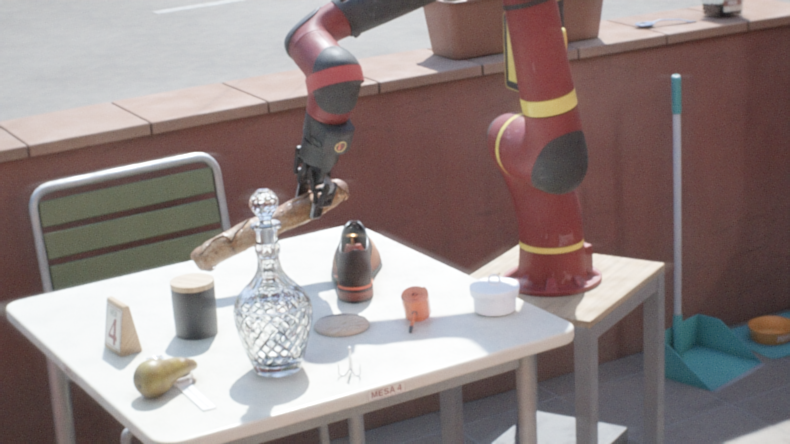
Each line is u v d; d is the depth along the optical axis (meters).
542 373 4.478
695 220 4.623
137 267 3.640
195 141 3.815
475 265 4.284
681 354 4.550
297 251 3.316
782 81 4.670
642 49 4.390
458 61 4.177
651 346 3.517
